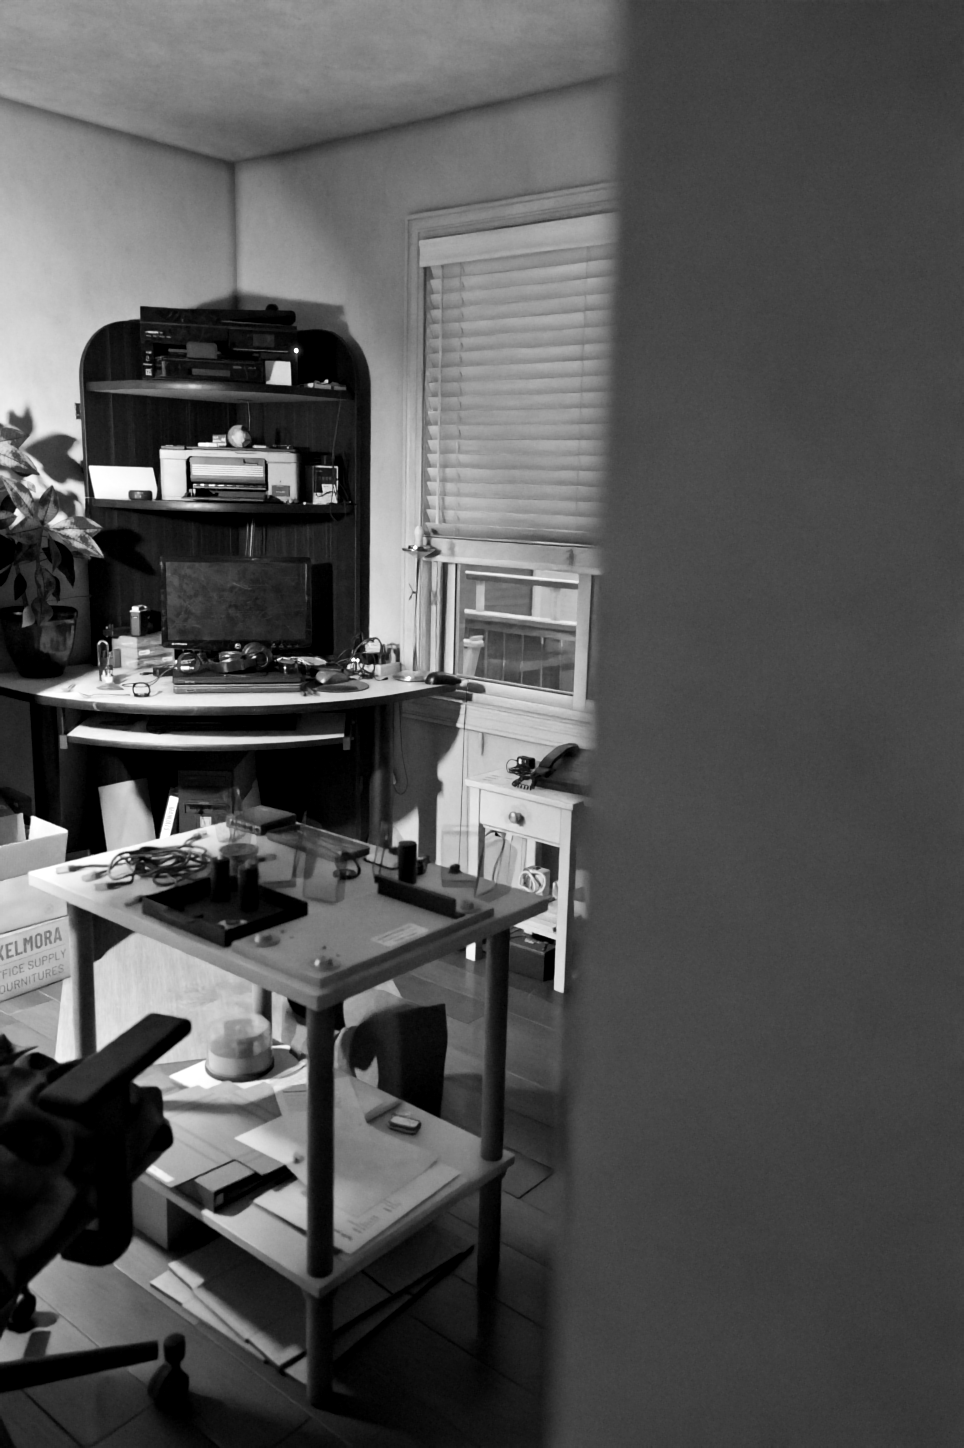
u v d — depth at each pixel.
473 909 1.883
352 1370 1.889
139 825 4.031
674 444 0.234
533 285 3.420
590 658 0.254
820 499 0.216
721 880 0.241
